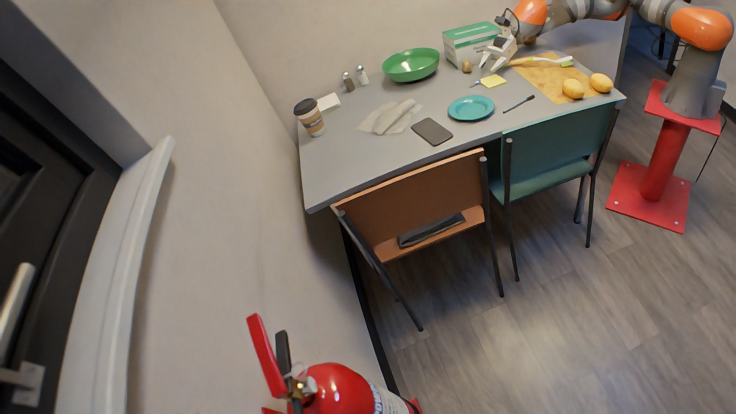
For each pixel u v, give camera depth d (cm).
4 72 16.5
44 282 19.9
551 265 160.6
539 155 105.4
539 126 92.0
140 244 27.9
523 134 92.2
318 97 114.0
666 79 245.0
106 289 23.8
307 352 72.3
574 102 102.7
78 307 22.9
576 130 102.2
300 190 114.5
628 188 181.3
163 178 37.5
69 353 20.3
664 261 160.7
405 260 163.9
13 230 17.9
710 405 128.5
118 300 23.1
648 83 240.1
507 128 96.2
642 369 137.0
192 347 35.2
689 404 129.3
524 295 153.8
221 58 67.2
